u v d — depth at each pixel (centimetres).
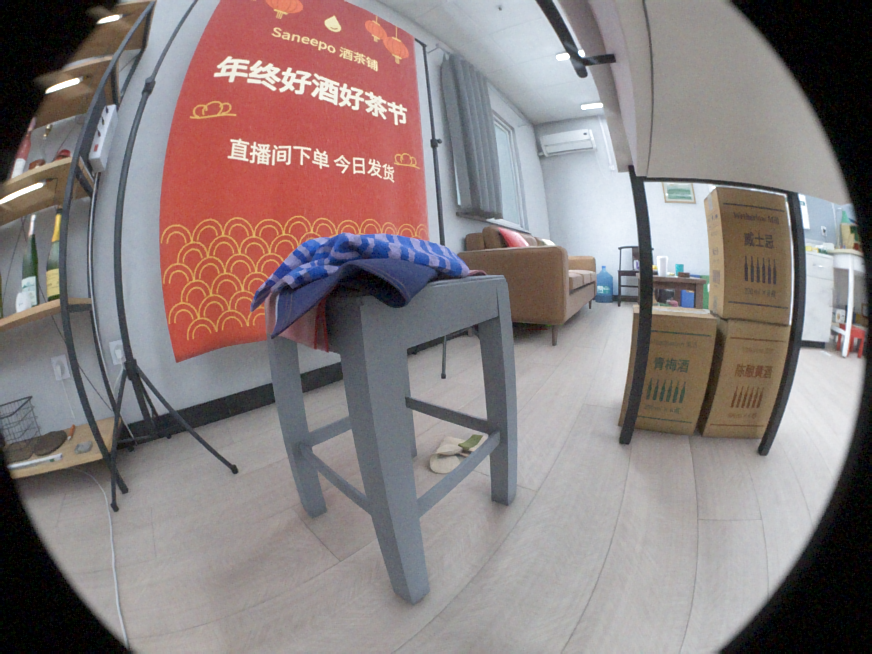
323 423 87.9
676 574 16.7
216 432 75.2
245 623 16.5
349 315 23.4
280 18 50.4
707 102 7.8
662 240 264.2
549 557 32.3
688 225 232.0
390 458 24.4
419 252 30.8
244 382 93.9
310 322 24.8
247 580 25.7
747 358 36.5
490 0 107.4
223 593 20.7
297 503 49.4
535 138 345.2
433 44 160.2
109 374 49.0
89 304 38.5
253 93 56.8
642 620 12.3
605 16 7.0
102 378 46.3
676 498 33.0
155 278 64.0
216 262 61.4
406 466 26.0
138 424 56.2
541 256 148.7
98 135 22.3
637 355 54.4
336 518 46.2
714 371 47.2
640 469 46.6
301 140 75.0
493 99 240.8
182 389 73.3
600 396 87.8
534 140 340.3
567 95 242.2
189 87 39.1
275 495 50.8
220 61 43.1
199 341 60.8
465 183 172.9
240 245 66.3
